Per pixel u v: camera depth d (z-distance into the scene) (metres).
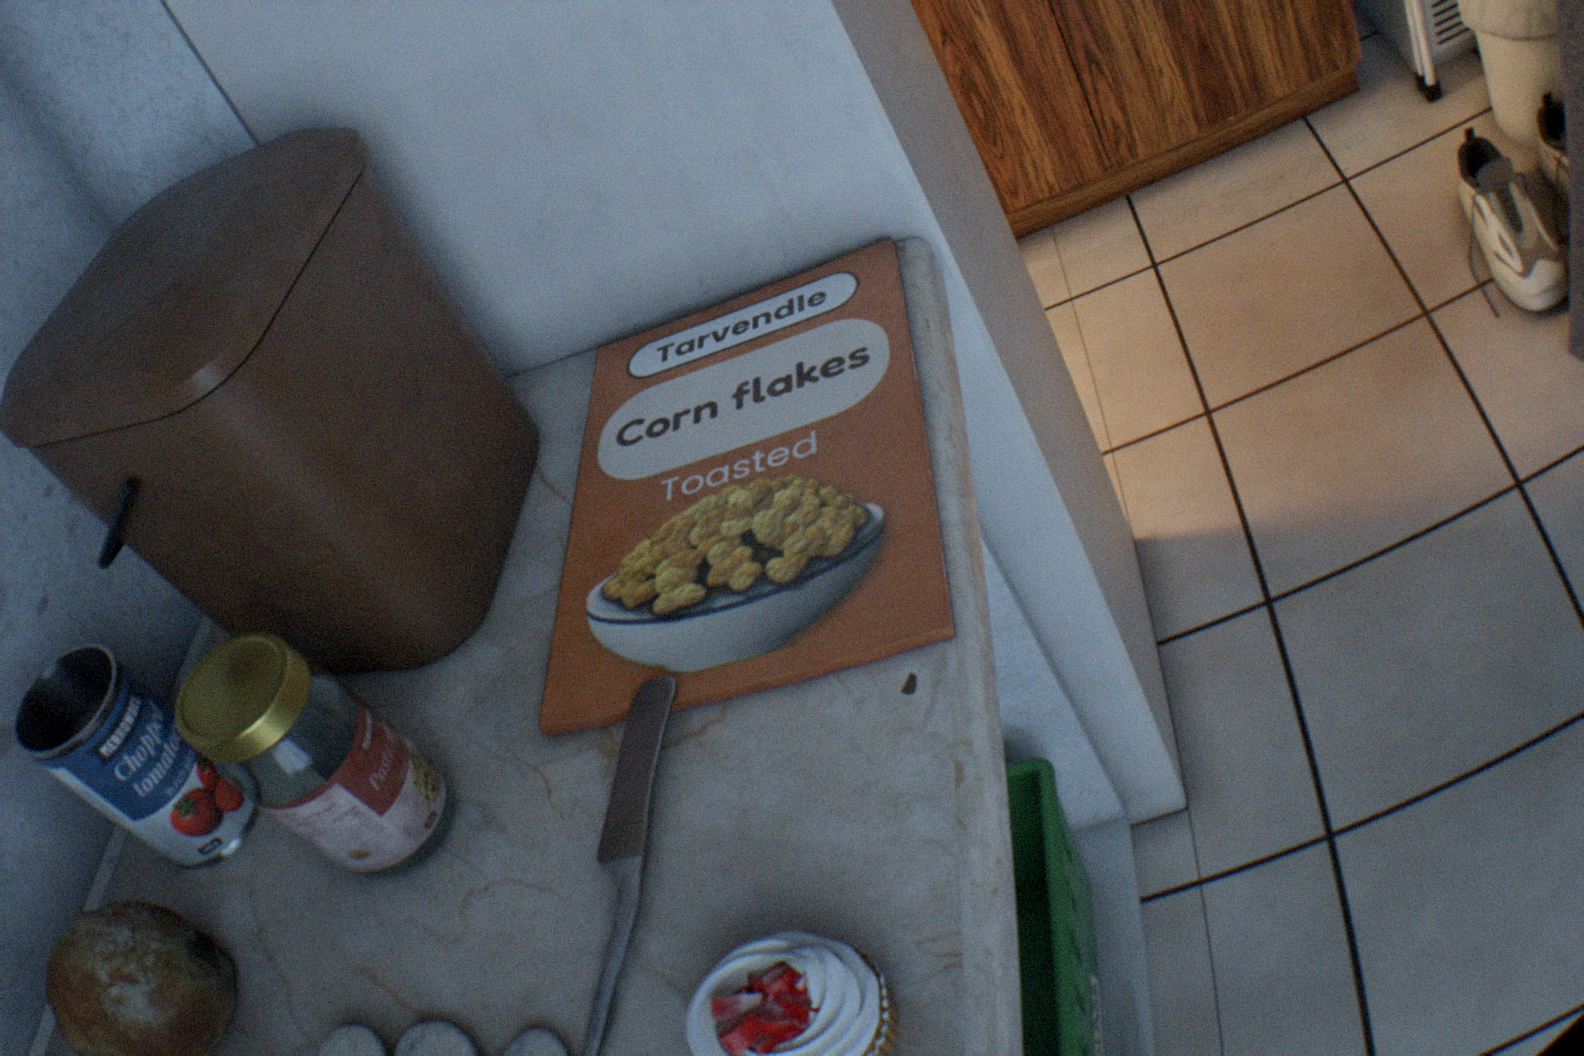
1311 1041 0.658
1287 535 1.229
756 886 0.366
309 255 0.544
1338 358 1.411
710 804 0.411
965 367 0.731
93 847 0.487
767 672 0.453
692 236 0.704
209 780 0.480
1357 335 1.423
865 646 0.442
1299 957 0.754
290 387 0.503
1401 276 1.458
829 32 0.641
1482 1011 0.570
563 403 0.710
